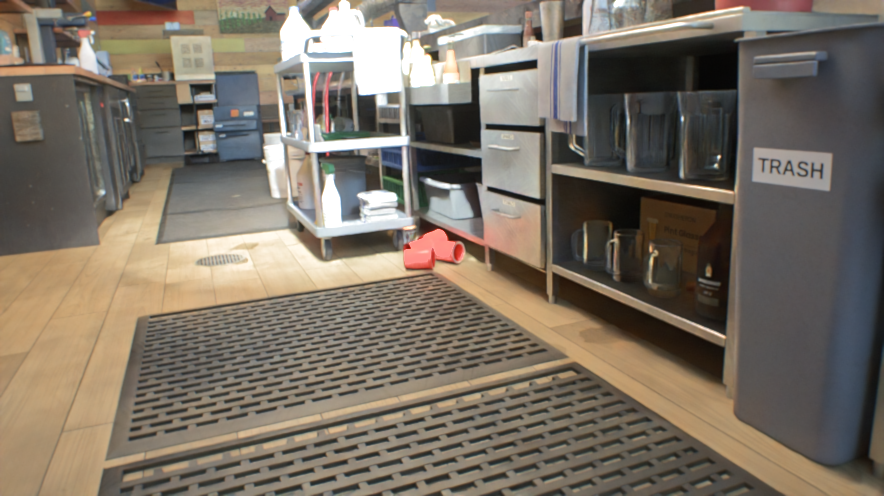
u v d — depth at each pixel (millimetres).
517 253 2150
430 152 3216
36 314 2147
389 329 1845
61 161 3103
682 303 1566
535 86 1905
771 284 1141
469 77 2324
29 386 1571
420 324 1881
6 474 1183
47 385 1574
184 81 8038
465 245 2880
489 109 2213
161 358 1694
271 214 3869
